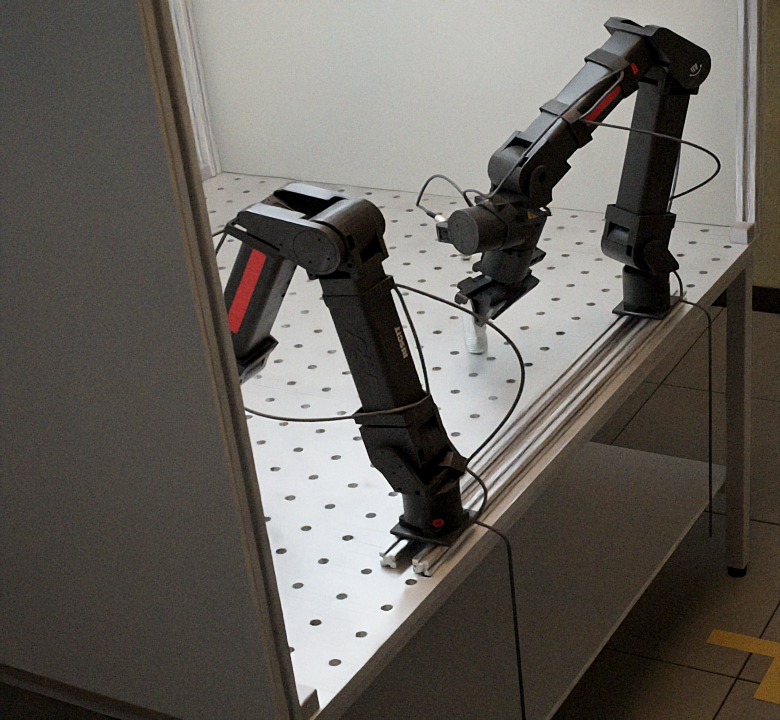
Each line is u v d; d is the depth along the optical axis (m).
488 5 2.430
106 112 1.141
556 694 2.159
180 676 1.457
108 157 1.163
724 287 2.331
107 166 1.169
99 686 1.530
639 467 2.668
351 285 1.565
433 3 2.474
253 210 1.560
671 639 2.584
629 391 2.068
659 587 2.716
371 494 1.823
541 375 2.047
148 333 1.240
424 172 2.648
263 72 2.701
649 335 2.105
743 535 2.669
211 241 1.202
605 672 2.523
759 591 2.680
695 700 2.443
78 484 1.382
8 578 1.509
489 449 1.857
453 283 2.331
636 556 2.435
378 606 1.625
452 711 2.146
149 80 1.107
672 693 2.463
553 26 2.396
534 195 1.915
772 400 3.263
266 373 2.123
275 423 1.995
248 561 1.329
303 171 2.770
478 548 1.723
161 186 1.153
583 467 2.684
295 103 2.702
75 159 1.181
